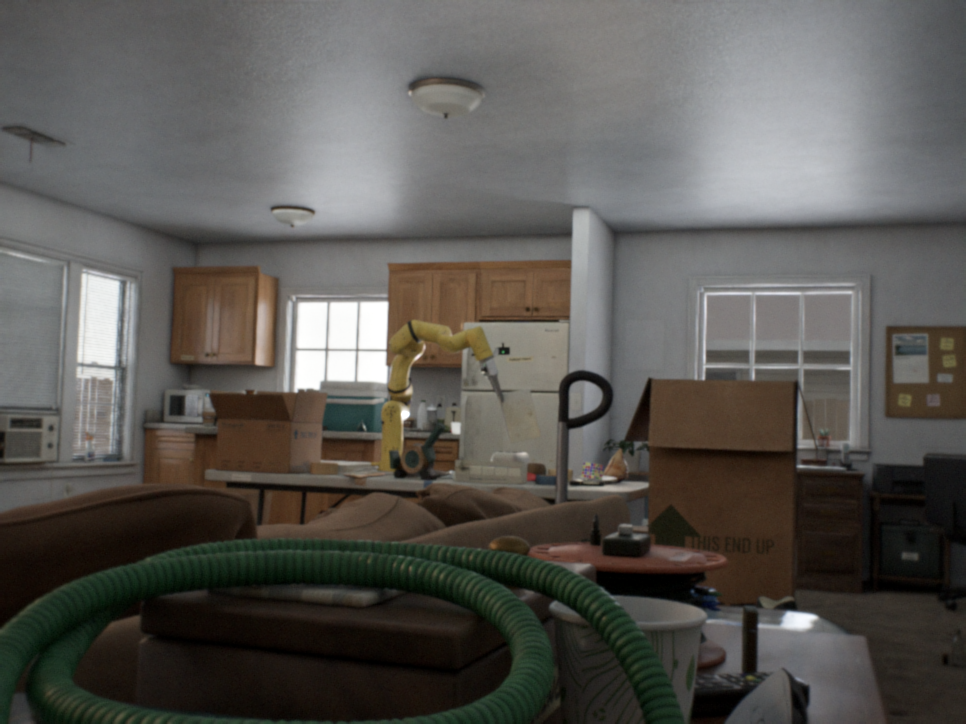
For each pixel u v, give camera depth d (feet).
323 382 19.372
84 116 16.948
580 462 22.216
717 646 3.144
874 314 23.390
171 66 14.396
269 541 1.787
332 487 14.071
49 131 17.919
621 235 25.256
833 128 16.276
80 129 17.730
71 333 24.038
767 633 3.468
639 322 24.991
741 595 12.409
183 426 26.258
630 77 14.238
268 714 1.535
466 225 25.080
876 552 21.617
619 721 1.628
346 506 4.892
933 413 22.855
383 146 18.187
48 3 12.323
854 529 21.395
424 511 4.897
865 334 23.372
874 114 15.510
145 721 1.096
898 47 12.838
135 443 26.280
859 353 23.432
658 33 12.638
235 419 14.444
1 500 22.088
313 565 1.649
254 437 14.320
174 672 1.594
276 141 18.088
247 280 27.093
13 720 1.256
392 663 1.486
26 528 2.603
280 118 16.704
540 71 14.116
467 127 16.868
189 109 16.376
